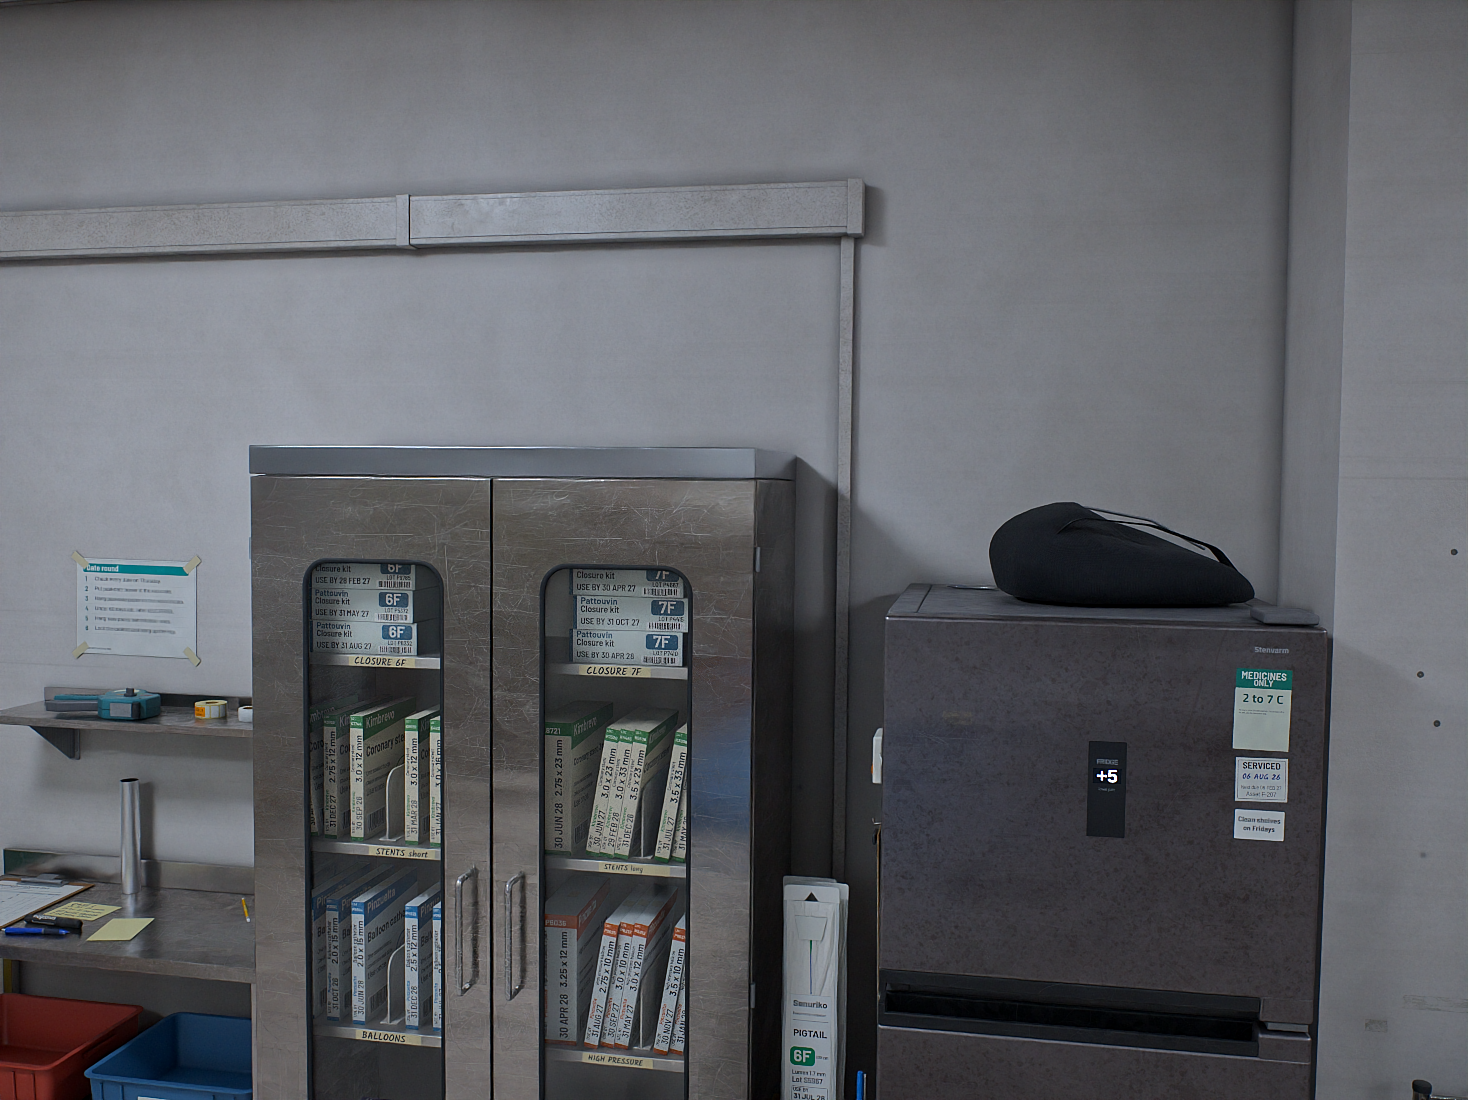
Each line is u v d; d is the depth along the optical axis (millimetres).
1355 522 1985
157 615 2831
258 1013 2312
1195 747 1806
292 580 2259
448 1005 2241
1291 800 1785
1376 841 2001
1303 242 2238
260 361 2758
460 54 2641
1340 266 1997
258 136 2735
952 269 2474
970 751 1865
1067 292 2436
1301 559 2212
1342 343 1979
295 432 2750
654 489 2127
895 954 1900
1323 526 2071
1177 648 1804
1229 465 2395
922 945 1892
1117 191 2410
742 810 2124
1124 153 2404
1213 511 2404
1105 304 2424
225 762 2819
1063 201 2429
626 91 2579
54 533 2874
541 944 2201
